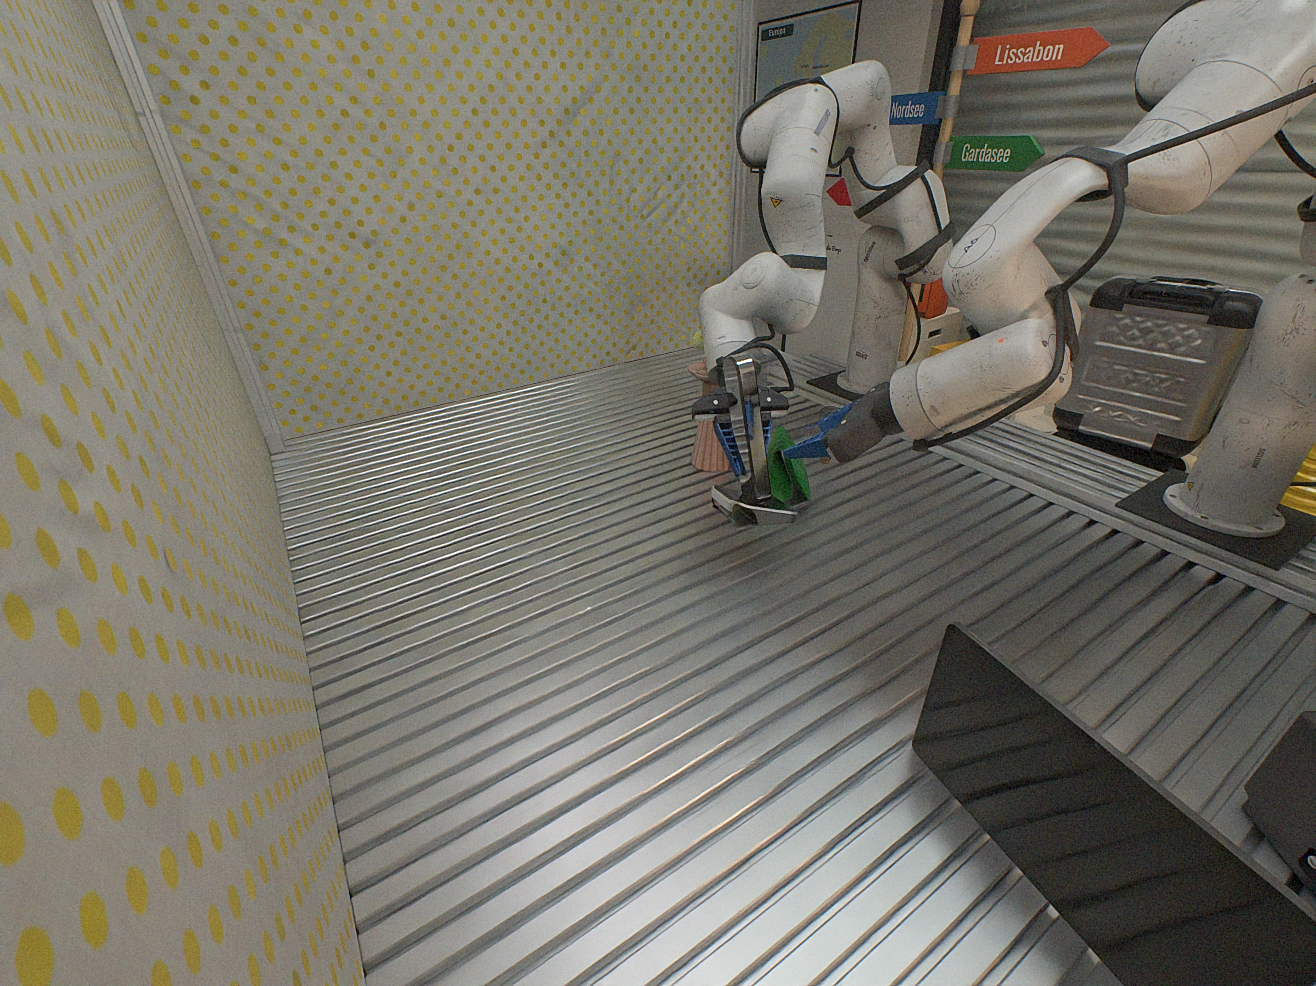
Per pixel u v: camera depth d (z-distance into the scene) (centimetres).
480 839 51.0
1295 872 46.9
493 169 120.9
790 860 48.9
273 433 117.5
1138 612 72.4
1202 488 79.6
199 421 53.8
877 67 86.8
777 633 71.0
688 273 155.9
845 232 318.4
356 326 119.5
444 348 130.5
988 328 54.7
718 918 45.4
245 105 97.3
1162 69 53.2
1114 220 45.5
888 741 58.1
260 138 100.0
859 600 75.6
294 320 113.4
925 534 87.4
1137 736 57.9
